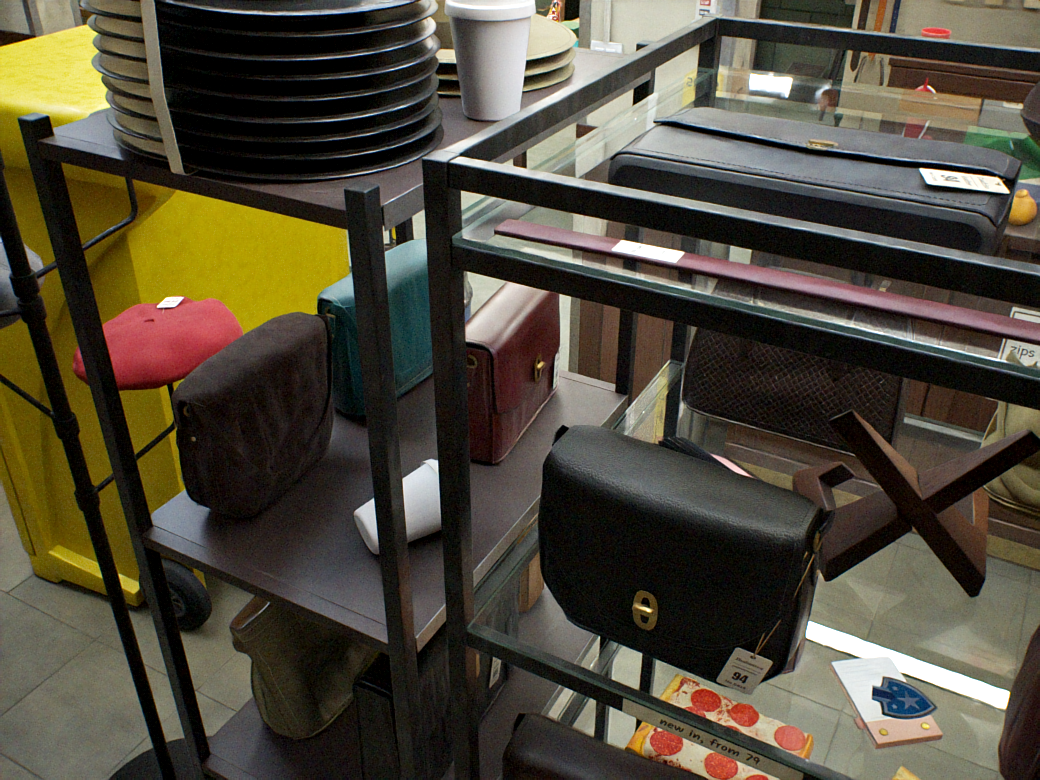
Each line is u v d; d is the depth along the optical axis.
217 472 1.166
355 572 1.167
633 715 0.922
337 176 0.865
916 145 0.809
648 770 1.112
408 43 0.858
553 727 1.163
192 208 2.073
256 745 1.484
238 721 1.522
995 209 0.685
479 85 0.993
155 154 0.885
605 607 0.914
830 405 1.197
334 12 0.800
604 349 2.934
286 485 1.284
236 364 1.192
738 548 0.817
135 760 2.104
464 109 1.027
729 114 0.886
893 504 1.000
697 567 0.848
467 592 0.966
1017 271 0.572
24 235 1.978
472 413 1.311
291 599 1.128
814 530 0.830
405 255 1.466
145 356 1.511
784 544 0.804
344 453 1.374
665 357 2.841
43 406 1.519
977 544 1.028
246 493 1.203
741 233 0.644
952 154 0.781
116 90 0.876
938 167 0.757
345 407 1.433
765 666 0.863
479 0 0.945
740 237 0.646
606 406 1.480
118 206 1.834
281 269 2.423
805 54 6.975
